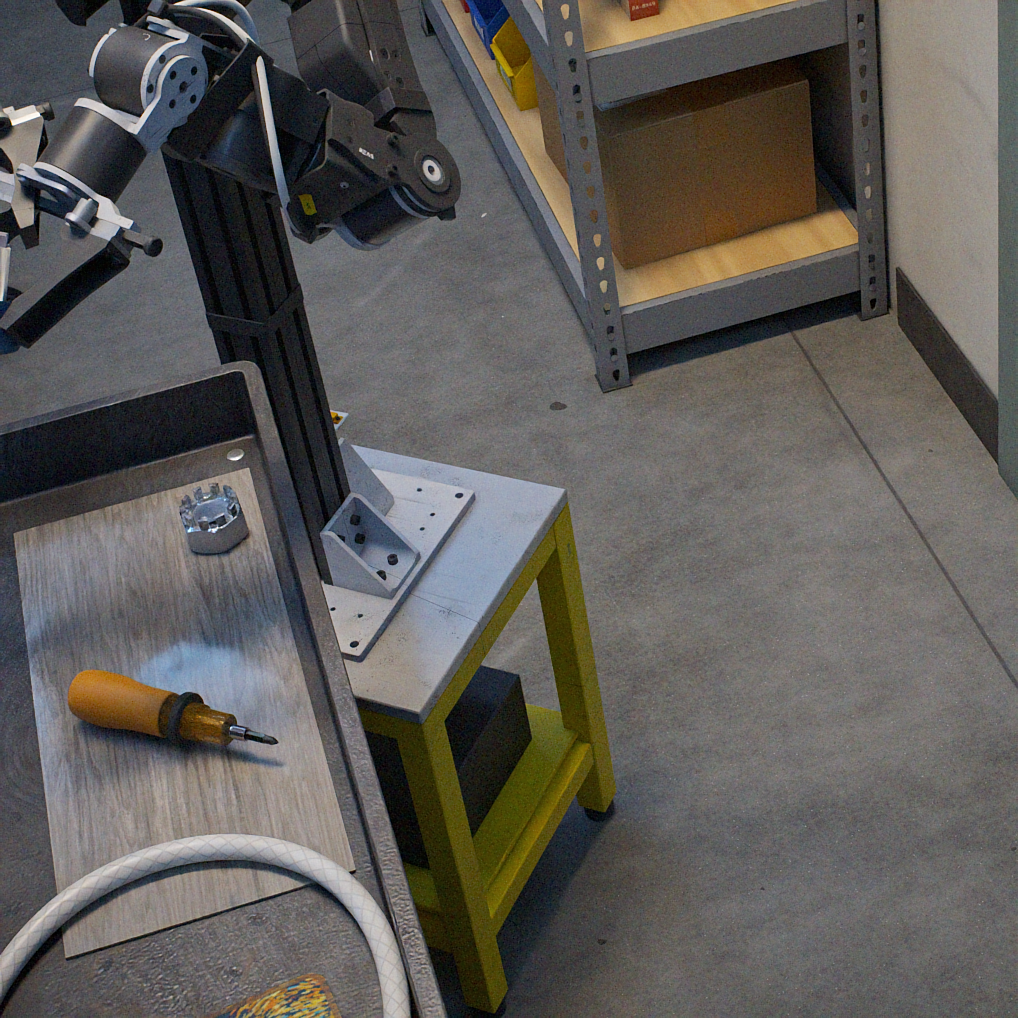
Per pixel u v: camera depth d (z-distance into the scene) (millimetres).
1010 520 2726
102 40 1389
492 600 2019
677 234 3029
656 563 2732
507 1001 2234
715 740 2488
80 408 1701
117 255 1336
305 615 1579
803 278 3012
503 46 3482
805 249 3027
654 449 2908
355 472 2042
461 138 3591
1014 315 2582
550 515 2107
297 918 1364
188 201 1797
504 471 2905
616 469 2884
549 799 2265
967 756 2429
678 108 2933
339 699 1420
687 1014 2199
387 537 2052
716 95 2949
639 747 2492
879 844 2345
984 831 2343
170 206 3522
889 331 3058
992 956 2215
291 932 1355
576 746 2319
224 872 1396
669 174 2965
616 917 2305
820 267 3010
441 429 2990
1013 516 2731
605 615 2668
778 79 2966
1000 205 2528
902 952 2231
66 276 1325
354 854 1400
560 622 2213
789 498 2802
